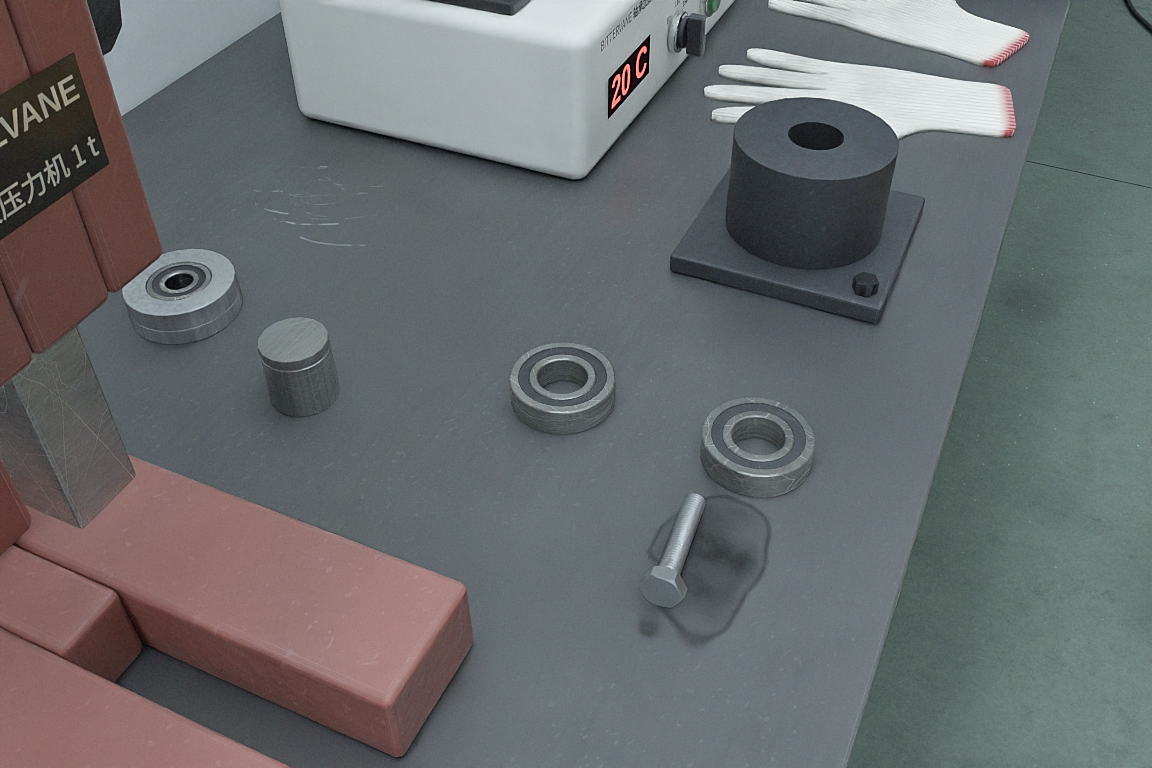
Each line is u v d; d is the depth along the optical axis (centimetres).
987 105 76.3
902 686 133.8
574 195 69.0
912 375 56.3
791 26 86.9
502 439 53.2
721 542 48.3
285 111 77.5
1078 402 170.6
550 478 51.3
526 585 46.7
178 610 41.1
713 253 62.2
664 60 77.0
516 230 66.2
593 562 47.6
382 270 63.4
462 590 41.8
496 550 48.1
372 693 38.4
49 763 36.4
